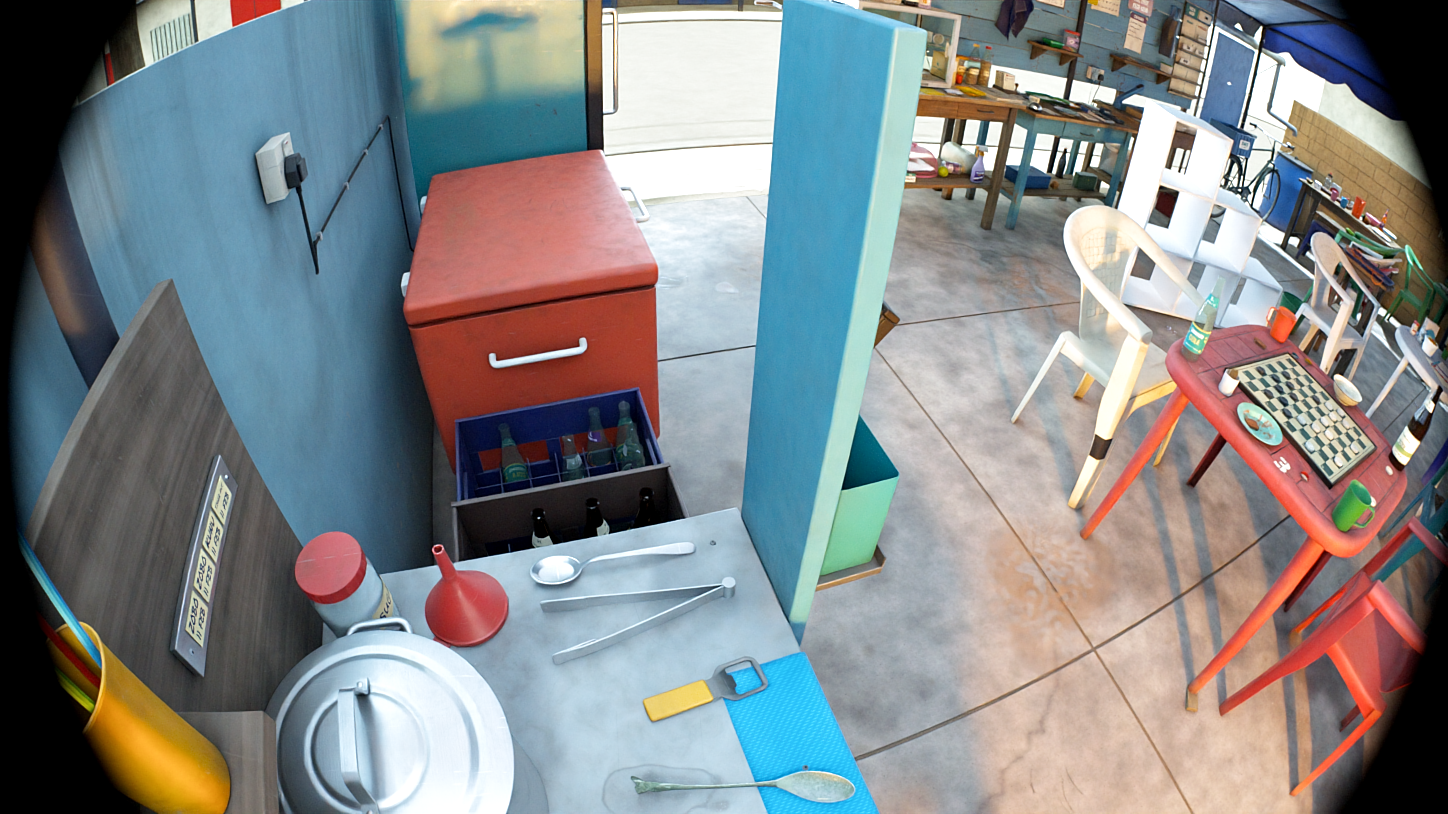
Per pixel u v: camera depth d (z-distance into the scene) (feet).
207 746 0.729
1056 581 5.636
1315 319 7.922
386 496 4.335
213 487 1.355
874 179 1.196
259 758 0.800
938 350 8.392
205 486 1.336
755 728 1.896
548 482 4.772
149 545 0.997
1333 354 7.489
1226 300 9.423
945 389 7.774
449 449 4.787
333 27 3.460
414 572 2.236
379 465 4.301
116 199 1.190
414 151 5.641
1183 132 11.587
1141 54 11.717
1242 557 5.762
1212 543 5.942
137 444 1.017
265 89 2.385
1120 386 5.459
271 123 2.524
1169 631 5.114
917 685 4.850
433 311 4.004
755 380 2.117
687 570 2.358
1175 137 11.583
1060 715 4.560
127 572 0.879
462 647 2.026
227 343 2.066
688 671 2.045
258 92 2.299
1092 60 11.558
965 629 5.257
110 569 0.815
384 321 5.096
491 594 2.116
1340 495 3.340
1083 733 4.406
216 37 1.725
